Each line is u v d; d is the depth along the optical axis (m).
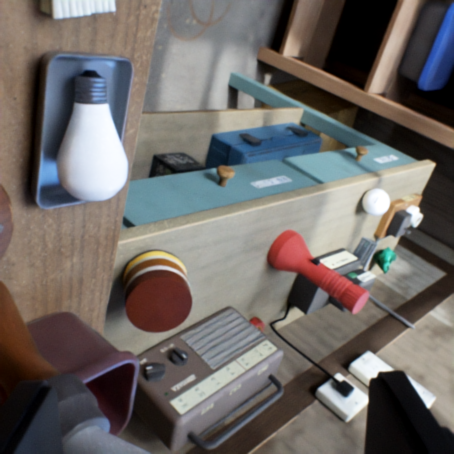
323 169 1.132
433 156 1.906
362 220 1.240
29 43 0.381
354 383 1.128
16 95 0.395
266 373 0.877
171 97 1.648
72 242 0.516
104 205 0.521
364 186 1.139
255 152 1.324
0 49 0.369
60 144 0.443
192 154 1.347
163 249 0.730
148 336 0.821
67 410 0.270
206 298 0.891
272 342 0.898
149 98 1.585
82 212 0.504
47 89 0.389
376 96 1.583
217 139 1.349
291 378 1.088
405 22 1.524
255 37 1.784
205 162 1.402
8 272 0.477
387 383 0.108
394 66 1.619
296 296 1.130
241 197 0.887
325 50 1.934
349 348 1.228
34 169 0.428
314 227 1.061
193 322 0.902
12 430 0.094
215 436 0.906
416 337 1.350
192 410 0.751
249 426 0.945
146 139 1.202
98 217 0.523
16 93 0.394
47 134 0.429
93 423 0.273
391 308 1.441
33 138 0.424
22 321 0.327
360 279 1.143
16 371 0.293
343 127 1.542
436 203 1.935
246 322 0.923
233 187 0.914
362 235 1.295
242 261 0.915
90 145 0.409
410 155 1.964
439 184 1.913
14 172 0.428
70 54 0.388
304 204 0.974
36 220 0.470
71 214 0.496
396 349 1.280
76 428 0.264
